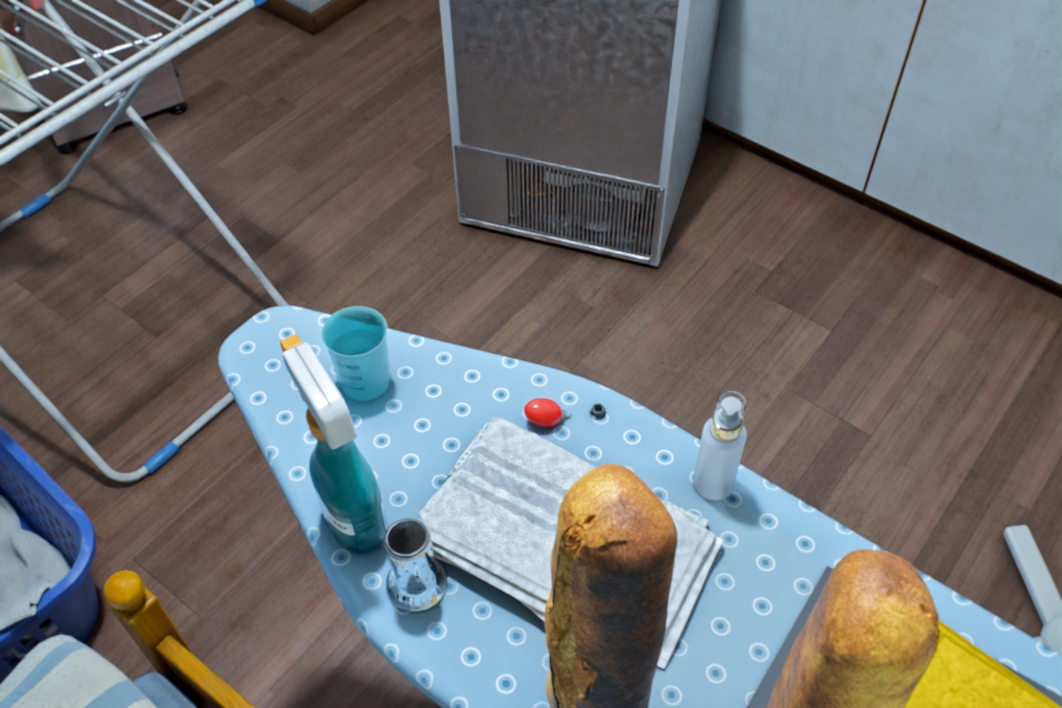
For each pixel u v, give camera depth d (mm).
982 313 2339
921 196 2373
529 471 1013
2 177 2628
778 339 2297
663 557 631
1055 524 2015
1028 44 1997
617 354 2274
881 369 2245
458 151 2323
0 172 2639
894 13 2129
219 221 2201
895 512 2033
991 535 2001
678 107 2072
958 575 1951
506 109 2192
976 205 2297
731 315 2339
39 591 1660
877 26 2172
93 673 1289
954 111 2185
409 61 2907
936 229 2485
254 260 2449
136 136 2720
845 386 2218
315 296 2380
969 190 2284
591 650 714
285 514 2037
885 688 598
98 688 1274
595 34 1986
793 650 704
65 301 2375
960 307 2351
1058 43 1960
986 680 917
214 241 2488
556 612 722
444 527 980
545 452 1019
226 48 2947
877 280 2401
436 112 2773
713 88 2554
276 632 1890
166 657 1367
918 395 2203
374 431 1094
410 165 2647
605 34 1979
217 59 2917
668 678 932
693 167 2637
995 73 2076
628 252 2401
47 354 2282
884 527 2013
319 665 1852
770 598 978
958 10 2041
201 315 2348
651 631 702
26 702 1275
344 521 953
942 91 2173
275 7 3014
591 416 1103
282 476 1063
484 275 2417
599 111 2122
